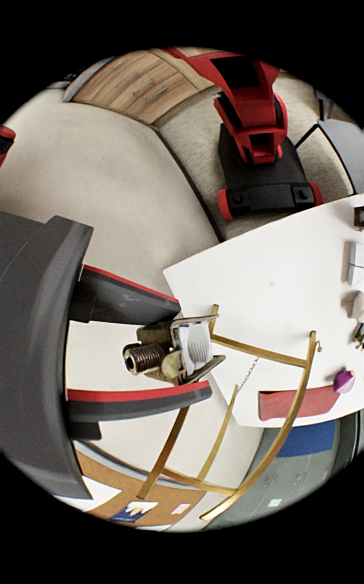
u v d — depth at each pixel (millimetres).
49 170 186
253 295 281
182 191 702
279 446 92
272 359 215
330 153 295
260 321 291
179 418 161
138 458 182
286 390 305
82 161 265
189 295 363
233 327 331
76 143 240
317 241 178
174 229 534
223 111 177
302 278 216
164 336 74
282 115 124
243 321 313
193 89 345
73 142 231
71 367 185
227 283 302
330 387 214
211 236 815
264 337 298
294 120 298
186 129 708
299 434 386
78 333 215
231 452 445
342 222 134
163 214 505
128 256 345
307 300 222
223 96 129
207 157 767
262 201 599
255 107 123
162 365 56
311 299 216
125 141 435
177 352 64
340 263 162
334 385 180
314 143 331
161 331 76
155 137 704
